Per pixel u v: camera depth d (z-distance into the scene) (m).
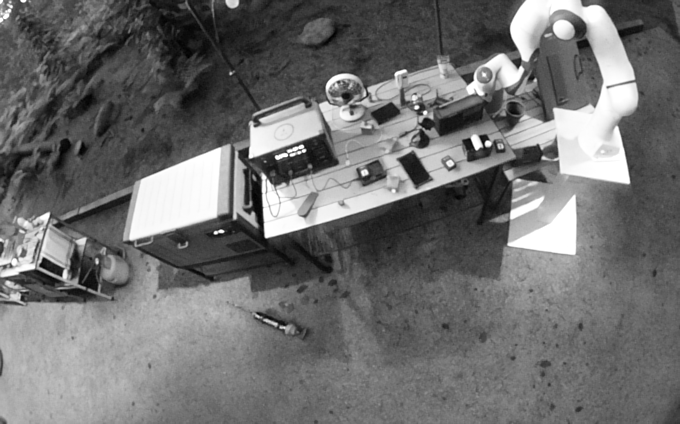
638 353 0.661
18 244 1.727
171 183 1.447
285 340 1.536
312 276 1.731
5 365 1.959
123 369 1.662
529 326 1.107
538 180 1.531
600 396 0.662
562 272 1.178
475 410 0.963
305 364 1.415
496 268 1.365
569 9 0.556
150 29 3.479
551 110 1.226
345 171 1.223
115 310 2.026
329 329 1.503
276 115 1.240
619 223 1.129
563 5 0.571
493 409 0.926
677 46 1.372
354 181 1.181
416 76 1.399
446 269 1.477
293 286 1.730
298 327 1.564
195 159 1.485
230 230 1.318
